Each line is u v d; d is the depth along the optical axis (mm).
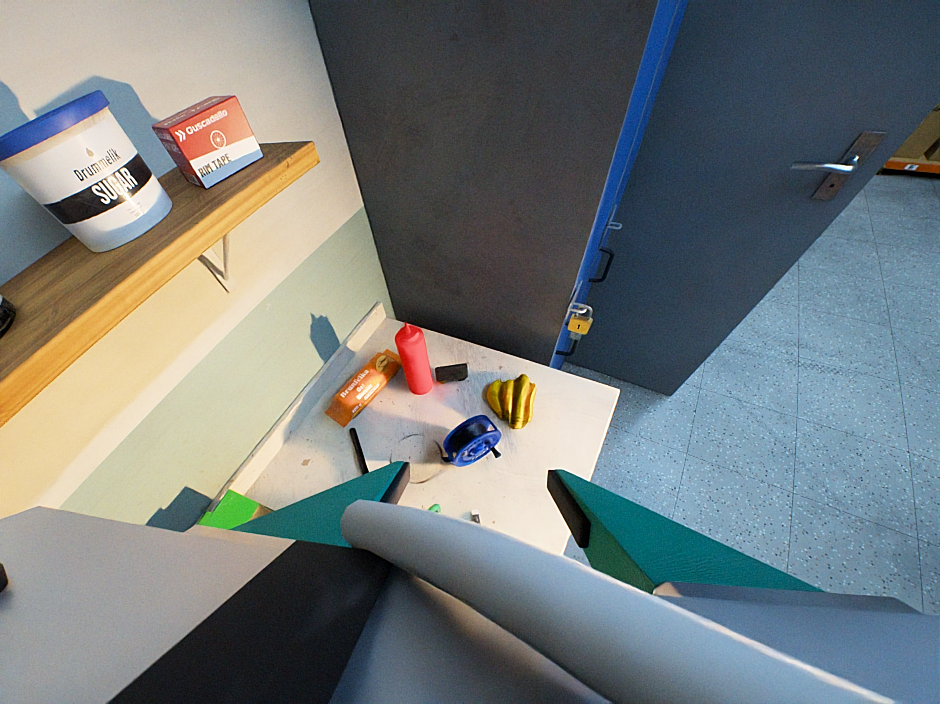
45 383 201
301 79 445
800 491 1171
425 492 581
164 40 310
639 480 1327
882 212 1824
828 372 1386
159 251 232
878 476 1133
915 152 1867
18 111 251
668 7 341
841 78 587
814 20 555
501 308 678
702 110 743
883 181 1967
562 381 644
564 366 1701
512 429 611
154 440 469
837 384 1349
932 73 519
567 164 409
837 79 591
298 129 472
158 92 324
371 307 808
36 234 290
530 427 606
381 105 472
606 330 1415
